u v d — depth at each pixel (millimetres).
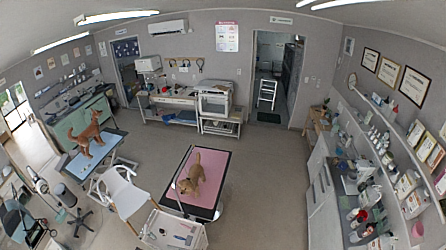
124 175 2476
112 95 4413
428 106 521
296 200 2082
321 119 2486
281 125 3628
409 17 325
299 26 2271
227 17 2539
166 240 1108
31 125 4098
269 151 2963
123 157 2902
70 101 3004
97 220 1793
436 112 431
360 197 1073
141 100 4958
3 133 2976
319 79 2652
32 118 4175
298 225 1761
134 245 1590
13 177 1415
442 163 331
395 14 424
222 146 3129
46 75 2329
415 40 552
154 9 1768
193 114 3674
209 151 2001
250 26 2532
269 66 6949
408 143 678
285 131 3439
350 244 801
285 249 1525
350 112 1669
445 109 332
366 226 862
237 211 2039
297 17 2192
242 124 3704
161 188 2363
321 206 1520
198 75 3365
